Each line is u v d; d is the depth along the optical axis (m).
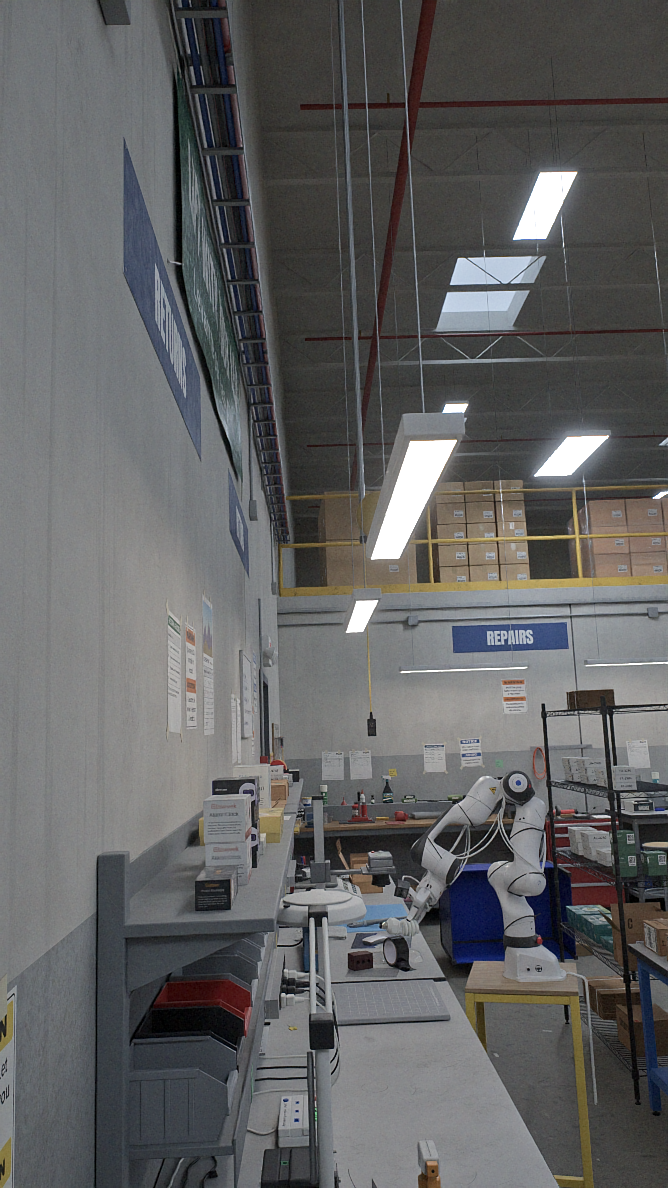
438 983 2.984
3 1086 0.920
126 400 1.689
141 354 1.865
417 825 8.279
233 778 1.929
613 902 8.348
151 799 1.814
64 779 1.187
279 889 1.582
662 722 9.242
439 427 1.746
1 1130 0.911
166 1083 1.343
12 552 1.007
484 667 8.657
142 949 1.341
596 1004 5.051
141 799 1.710
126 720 1.595
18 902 0.989
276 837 2.266
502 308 14.622
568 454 8.361
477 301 14.350
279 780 4.091
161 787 1.938
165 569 2.089
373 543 2.729
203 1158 1.806
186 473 2.517
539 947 3.226
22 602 1.036
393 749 9.138
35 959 1.042
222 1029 1.655
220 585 3.392
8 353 1.015
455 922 7.049
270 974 2.312
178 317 2.442
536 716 9.225
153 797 1.838
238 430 4.391
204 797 2.688
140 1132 1.333
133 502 1.726
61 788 1.171
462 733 9.180
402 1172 1.718
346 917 1.737
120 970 1.318
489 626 9.369
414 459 1.883
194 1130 1.335
